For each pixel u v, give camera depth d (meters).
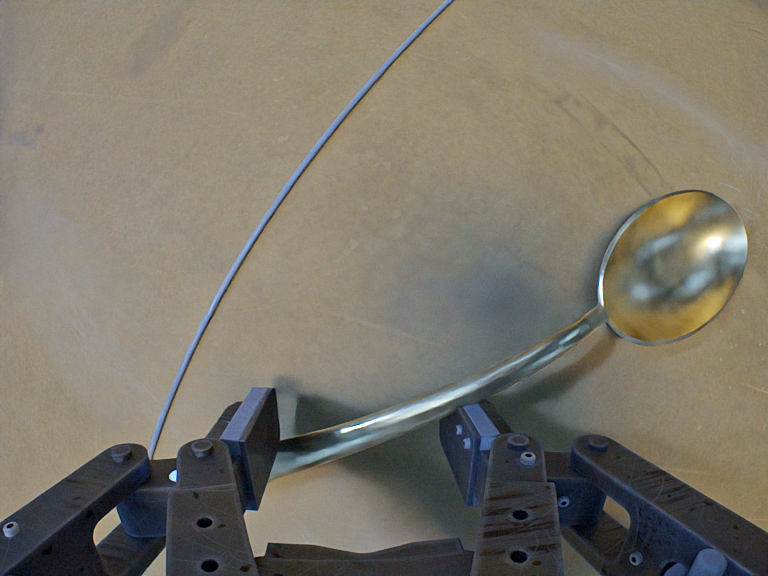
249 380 0.128
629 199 0.132
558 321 0.129
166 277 0.131
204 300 0.130
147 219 0.133
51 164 0.136
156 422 0.127
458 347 0.129
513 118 0.134
